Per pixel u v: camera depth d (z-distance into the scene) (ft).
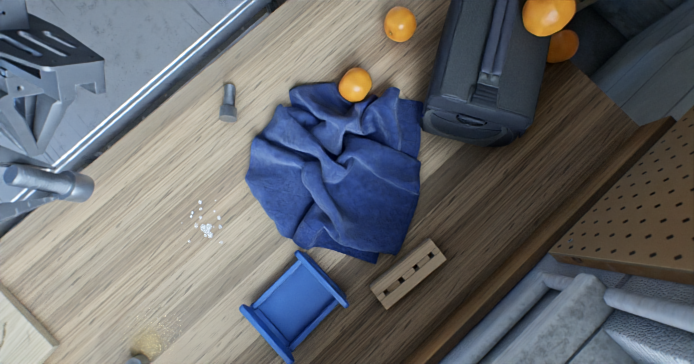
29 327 1.823
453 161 1.986
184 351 1.852
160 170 1.982
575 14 5.284
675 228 1.089
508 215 1.944
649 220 1.219
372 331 1.864
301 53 2.074
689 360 0.807
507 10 1.463
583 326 1.082
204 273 1.906
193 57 2.184
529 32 1.490
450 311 1.877
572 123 2.014
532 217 1.943
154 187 1.969
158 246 1.925
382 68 2.061
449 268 1.907
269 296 1.867
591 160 1.985
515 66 1.470
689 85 2.104
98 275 1.905
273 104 2.033
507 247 1.921
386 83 2.048
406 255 1.879
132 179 1.976
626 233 1.258
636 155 1.788
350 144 1.852
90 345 1.857
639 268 1.101
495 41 1.444
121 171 1.982
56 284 1.899
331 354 1.849
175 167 1.984
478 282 1.896
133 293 1.892
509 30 1.444
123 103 2.049
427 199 1.957
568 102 2.031
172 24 2.115
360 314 1.875
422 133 2.008
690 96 1.967
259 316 1.844
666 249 1.045
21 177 0.955
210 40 2.181
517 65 1.471
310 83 2.049
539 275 1.483
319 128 1.887
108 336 1.863
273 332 1.833
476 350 1.406
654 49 3.516
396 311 1.877
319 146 1.803
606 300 1.085
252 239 1.930
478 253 1.917
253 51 2.077
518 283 1.713
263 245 1.925
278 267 1.909
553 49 1.919
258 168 1.967
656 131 1.805
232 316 1.875
